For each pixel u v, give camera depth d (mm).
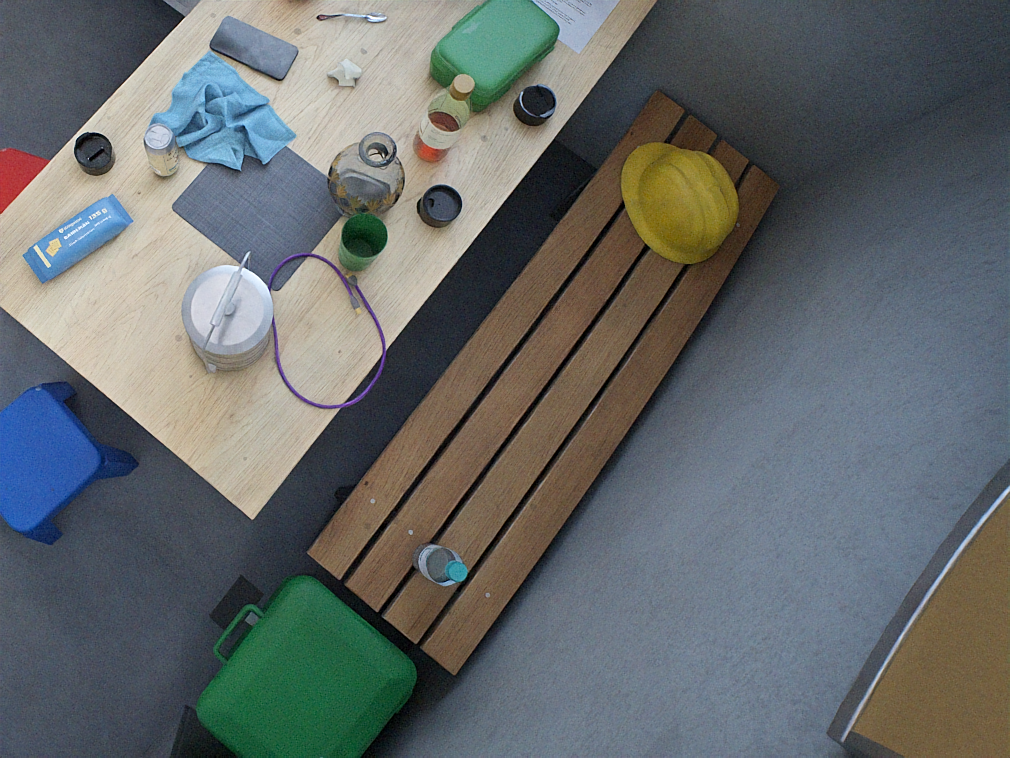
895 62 1235
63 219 1256
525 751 1030
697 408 1328
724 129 1623
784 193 1622
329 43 1327
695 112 1649
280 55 1312
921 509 704
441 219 1230
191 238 1248
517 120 1293
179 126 1260
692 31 1476
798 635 721
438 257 1239
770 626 765
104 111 1300
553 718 1032
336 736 1342
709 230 1451
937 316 875
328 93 1306
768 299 1349
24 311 1221
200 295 1053
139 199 1264
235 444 1172
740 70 1463
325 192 1264
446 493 1447
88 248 1216
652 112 1624
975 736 554
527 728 1074
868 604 678
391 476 1454
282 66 1307
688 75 1578
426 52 1322
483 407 1483
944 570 628
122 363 1202
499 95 1252
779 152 1554
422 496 1446
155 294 1227
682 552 1044
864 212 1205
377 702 1356
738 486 1025
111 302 1224
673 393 1475
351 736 1343
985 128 1109
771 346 1215
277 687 1362
